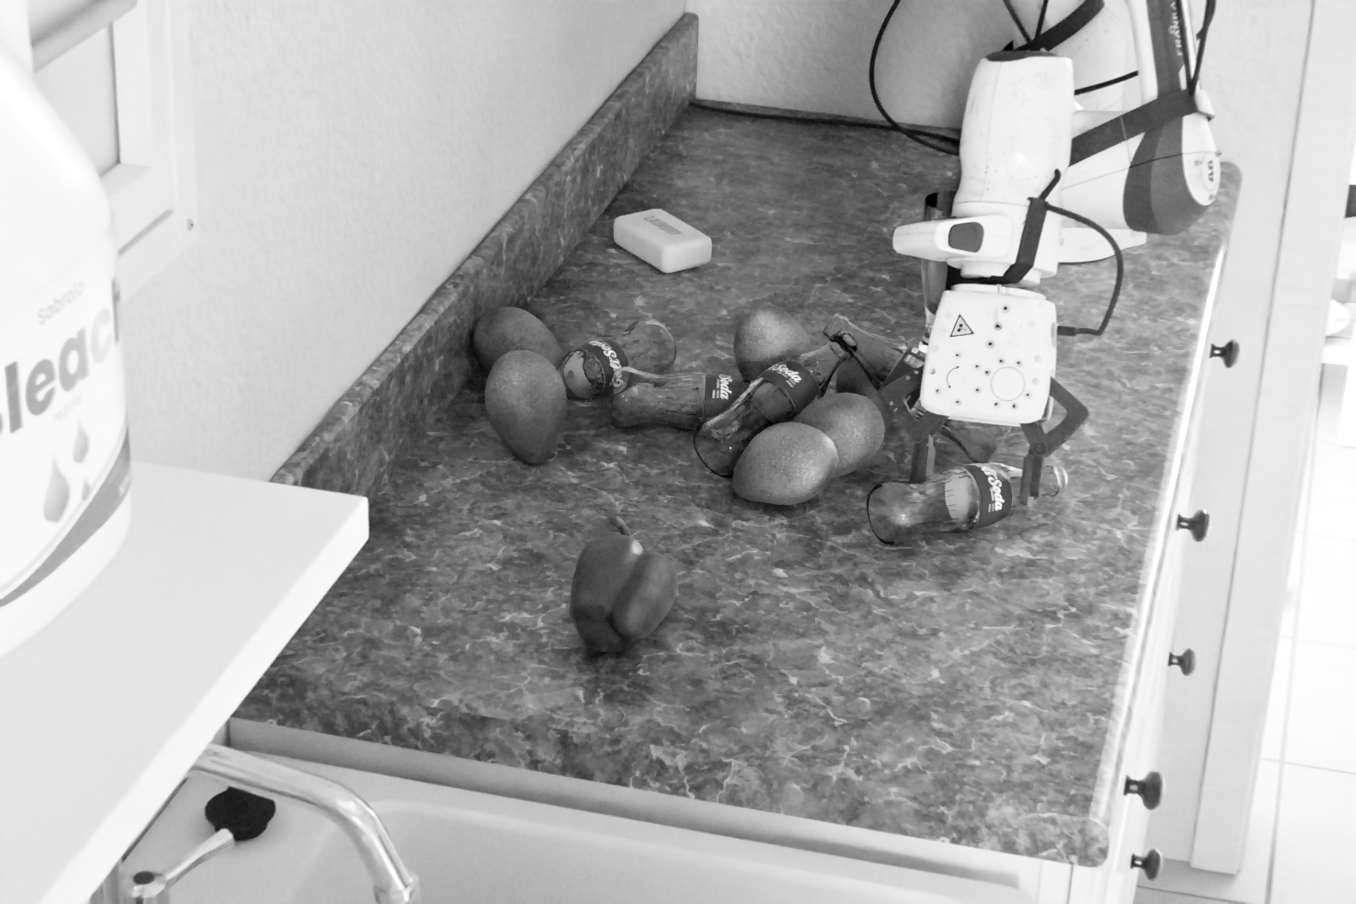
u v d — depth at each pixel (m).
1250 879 3.254
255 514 1.016
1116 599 2.010
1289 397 2.977
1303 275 2.912
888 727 1.838
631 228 2.577
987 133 2.081
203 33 1.700
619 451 2.206
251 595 0.960
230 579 0.970
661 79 2.839
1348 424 4.331
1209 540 3.092
